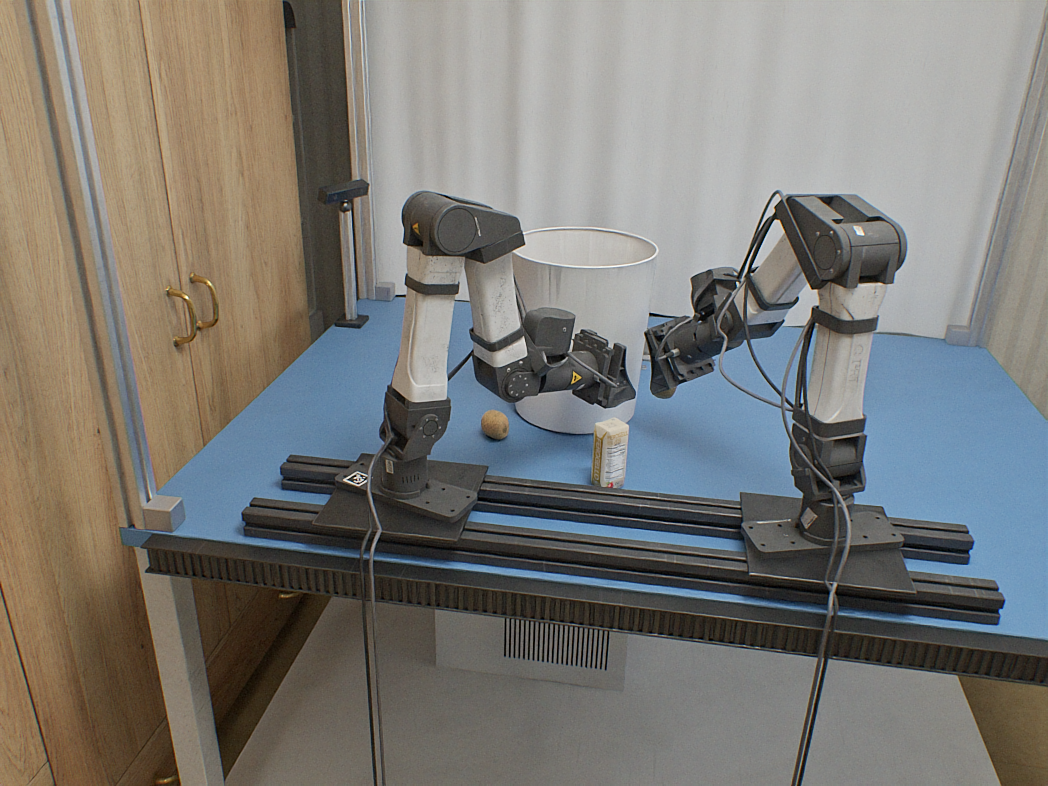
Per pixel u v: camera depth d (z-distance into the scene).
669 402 1.627
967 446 1.497
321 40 2.462
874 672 1.891
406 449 1.154
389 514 1.177
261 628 2.097
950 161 1.827
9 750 1.273
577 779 1.617
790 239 1.052
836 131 1.842
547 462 1.410
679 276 2.019
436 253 1.078
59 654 1.365
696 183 1.925
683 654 1.928
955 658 1.052
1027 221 2.343
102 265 1.064
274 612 2.164
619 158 1.921
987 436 1.533
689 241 1.979
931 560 1.188
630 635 1.980
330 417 1.537
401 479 1.184
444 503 1.186
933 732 1.741
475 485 1.250
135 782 1.613
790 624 1.068
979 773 1.652
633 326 1.439
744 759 1.668
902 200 1.869
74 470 1.359
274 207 1.955
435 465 1.299
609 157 1.926
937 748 1.704
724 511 1.215
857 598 1.087
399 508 1.191
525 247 1.547
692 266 1.997
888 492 1.352
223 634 1.905
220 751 1.951
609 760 1.658
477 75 1.905
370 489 1.125
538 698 1.798
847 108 1.824
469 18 1.856
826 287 1.030
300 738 1.688
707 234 1.966
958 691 1.846
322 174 2.622
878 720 1.767
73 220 1.041
